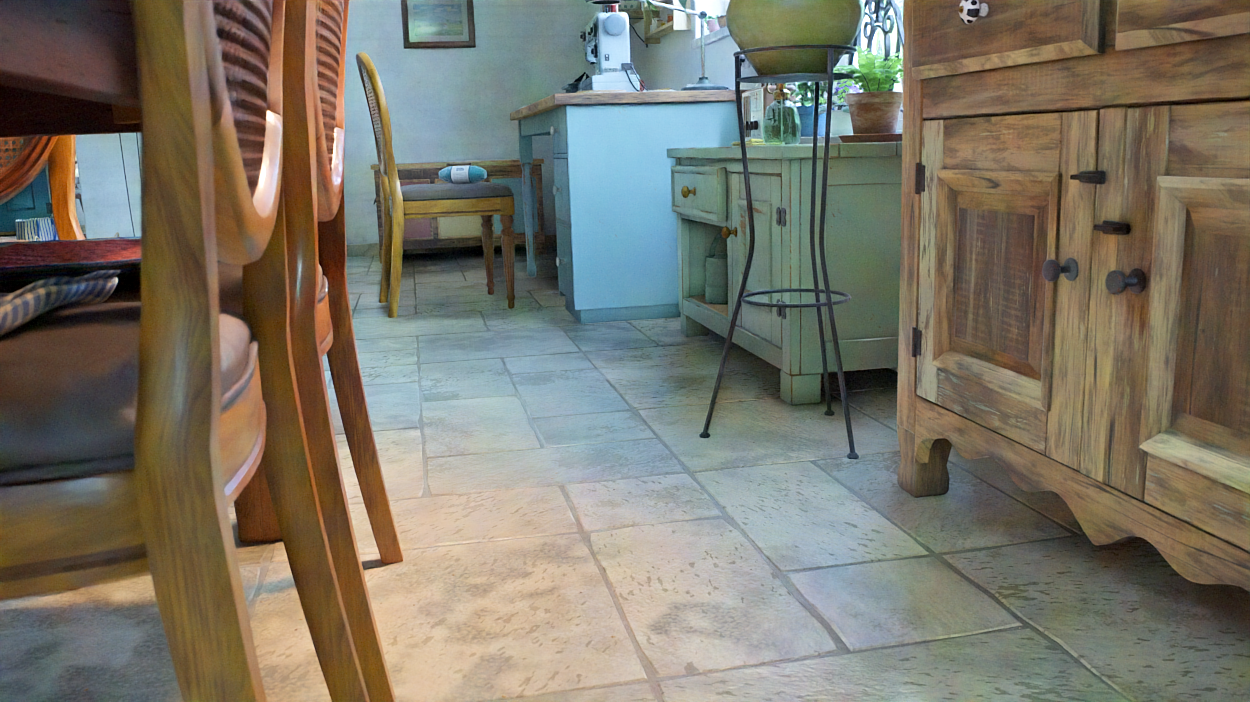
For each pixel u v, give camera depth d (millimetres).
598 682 1123
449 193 3700
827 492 1714
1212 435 1014
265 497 1552
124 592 1392
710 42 4001
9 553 521
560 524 1607
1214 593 1282
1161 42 1018
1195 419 1029
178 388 530
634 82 3608
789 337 2256
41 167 1717
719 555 1464
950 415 1523
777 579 1377
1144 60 1061
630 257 3440
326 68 1082
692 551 1482
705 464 1887
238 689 559
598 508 1673
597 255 3415
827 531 1541
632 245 3433
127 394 560
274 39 850
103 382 567
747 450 1965
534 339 3201
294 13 933
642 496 1725
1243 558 977
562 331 3327
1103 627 1205
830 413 2192
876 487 1731
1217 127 969
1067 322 1225
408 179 5582
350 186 6031
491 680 1135
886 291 2286
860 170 2214
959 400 1491
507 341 3182
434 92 6030
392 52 5938
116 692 1125
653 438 2074
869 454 1921
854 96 2255
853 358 2294
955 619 1242
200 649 550
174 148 509
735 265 2601
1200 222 1006
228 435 667
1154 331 1068
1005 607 1273
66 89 639
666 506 1673
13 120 1441
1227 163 961
